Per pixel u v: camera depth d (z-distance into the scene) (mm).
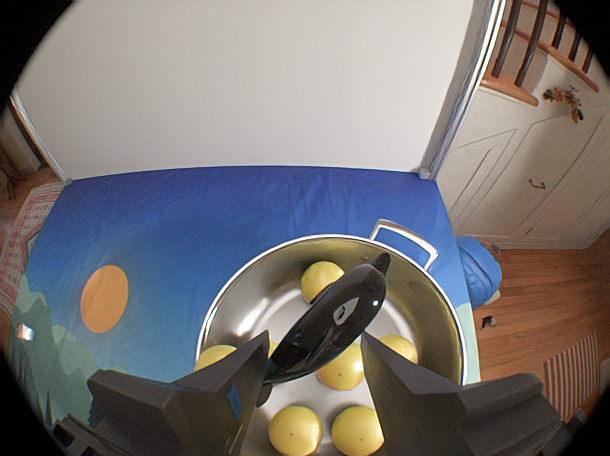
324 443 235
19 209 1571
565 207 922
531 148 678
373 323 325
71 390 224
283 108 386
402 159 468
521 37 421
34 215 1485
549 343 944
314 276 299
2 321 806
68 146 404
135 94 334
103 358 273
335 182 474
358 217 428
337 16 250
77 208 449
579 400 641
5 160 1338
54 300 313
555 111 496
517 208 989
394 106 369
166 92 342
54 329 280
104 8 169
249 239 403
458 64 283
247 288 307
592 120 453
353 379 236
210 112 388
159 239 401
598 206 836
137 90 328
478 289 778
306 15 250
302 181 475
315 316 100
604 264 1194
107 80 293
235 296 292
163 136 426
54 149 400
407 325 318
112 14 186
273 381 110
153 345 298
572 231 1098
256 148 462
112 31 214
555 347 921
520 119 573
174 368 283
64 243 391
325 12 245
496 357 961
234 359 81
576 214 955
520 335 1007
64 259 368
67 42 186
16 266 1141
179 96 353
